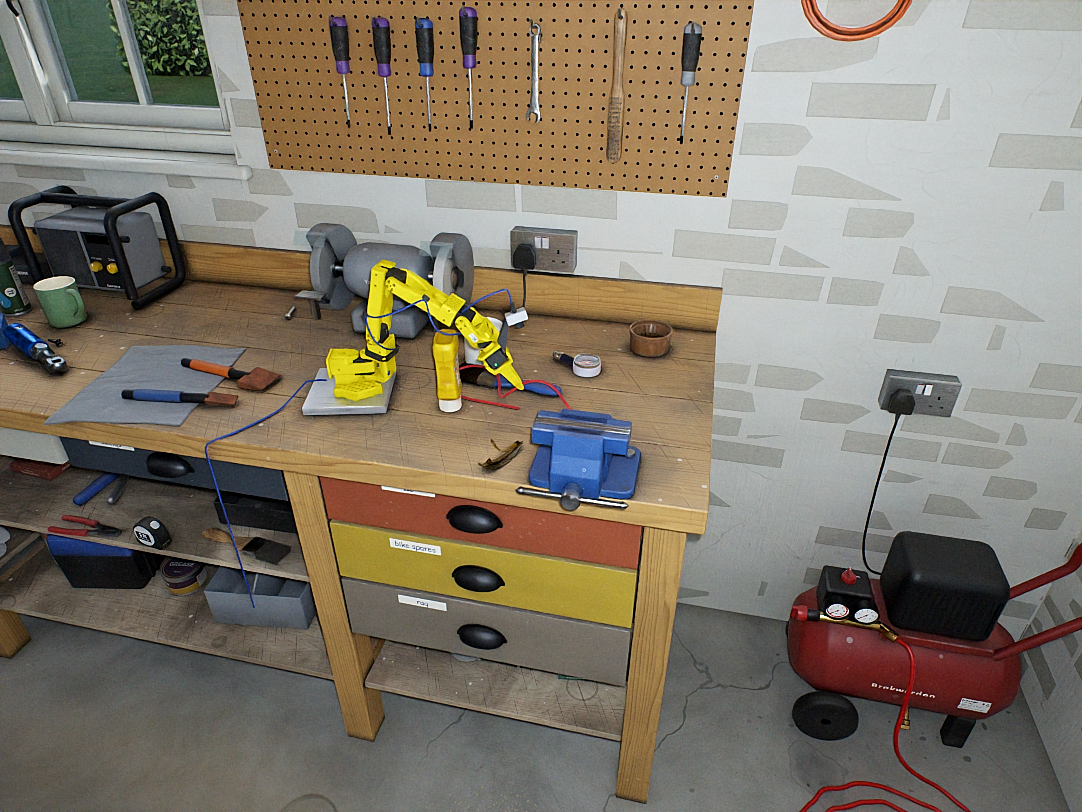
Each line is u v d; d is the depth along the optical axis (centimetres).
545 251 155.6
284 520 160.2
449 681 159.7
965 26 121.1
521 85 140.3
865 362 156.6
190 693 181.9
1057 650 169.6
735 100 133.0
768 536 187.9
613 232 154.1
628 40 131.8
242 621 172.5
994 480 164.4
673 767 165.4
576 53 135.0
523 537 123.3
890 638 154.0
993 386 152.9
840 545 184.0
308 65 147.8
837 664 160.3
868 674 159.3
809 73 130.1
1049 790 161.0
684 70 127.8
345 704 164.5
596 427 103.3
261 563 154.0
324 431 124.5
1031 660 180.3
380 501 126.7
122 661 190.2
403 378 140.4
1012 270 139.8
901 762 159.7
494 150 148.3
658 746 169.8
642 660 133.1
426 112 147.3
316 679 185.5
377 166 156.0
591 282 158.6
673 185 143.7
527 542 123.7
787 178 140.4
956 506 170.3
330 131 154.2
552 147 145.3
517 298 164.9
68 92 179.7
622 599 125.8
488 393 135.6
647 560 119.5
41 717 176.1
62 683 184.4
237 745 169.9
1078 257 135.9
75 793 160.0
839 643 160.3
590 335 156.8
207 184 170.7
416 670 162.2
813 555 187.8
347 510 129.9
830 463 172.0
